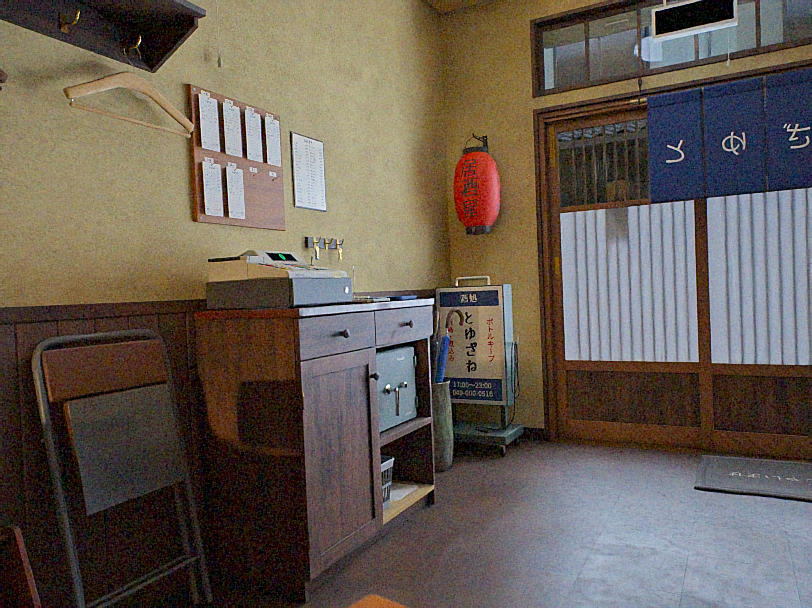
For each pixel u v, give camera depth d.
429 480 2.695
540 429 3.711
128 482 1.687
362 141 3.044
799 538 2.207
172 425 1.849
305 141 2.625
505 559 2.125
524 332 3.734
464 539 2.306
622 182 3.540
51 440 1.564
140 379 1.817
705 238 3.288
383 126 3.232
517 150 3.707
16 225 1.570
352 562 2.152
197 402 2.074
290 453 1.886
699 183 3.190
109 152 1.807
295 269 1.949
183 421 2.020
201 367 2.046
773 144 3.033
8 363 1.544
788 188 3.014
